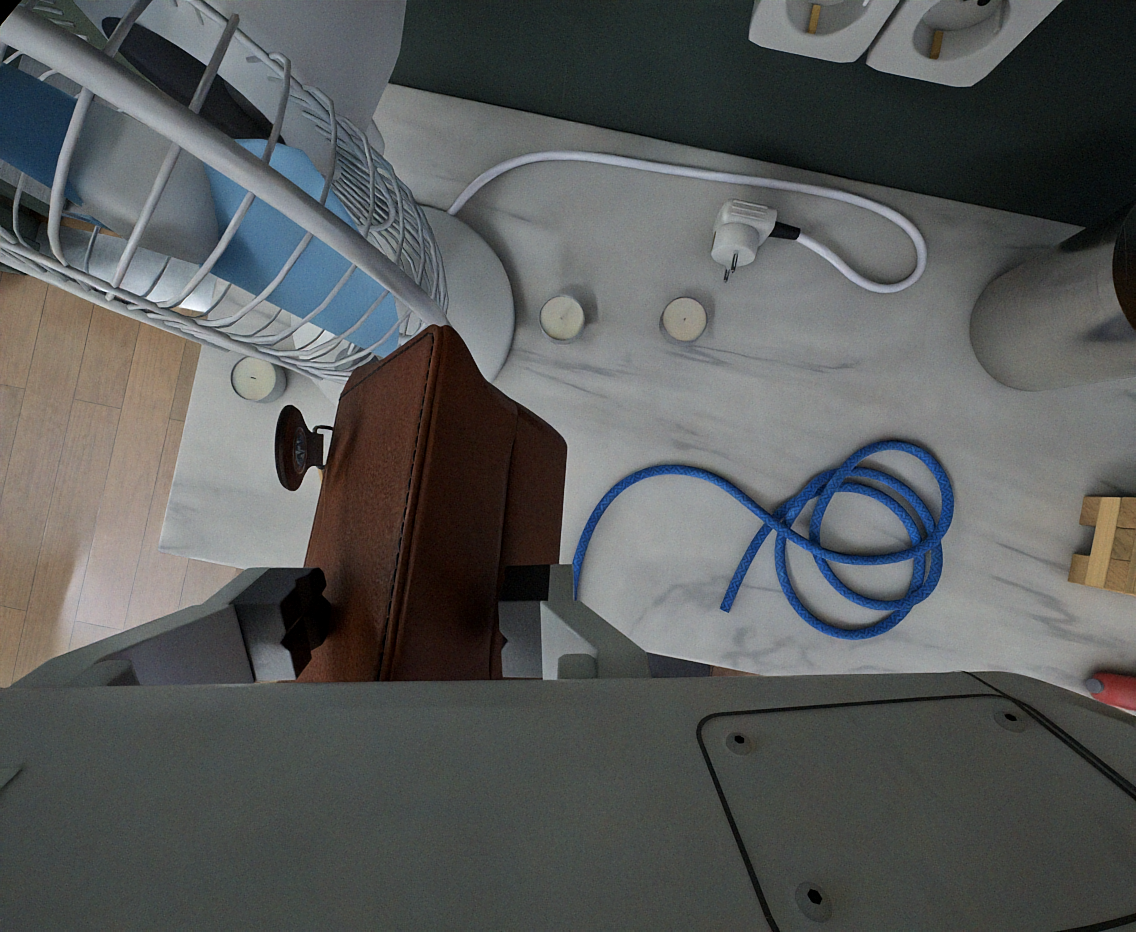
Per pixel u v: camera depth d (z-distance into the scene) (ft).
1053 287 1.155
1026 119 1.135
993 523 1.414
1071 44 0.952
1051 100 1.077
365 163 0.585
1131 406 1.421
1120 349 1.076
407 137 1.412
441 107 1.413
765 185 1.404
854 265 1.418
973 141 1.222
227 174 0.372
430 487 0.323
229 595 0.314
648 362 1.411
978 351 1.397
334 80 0.590
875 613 1.409
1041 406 1.419
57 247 0.385
